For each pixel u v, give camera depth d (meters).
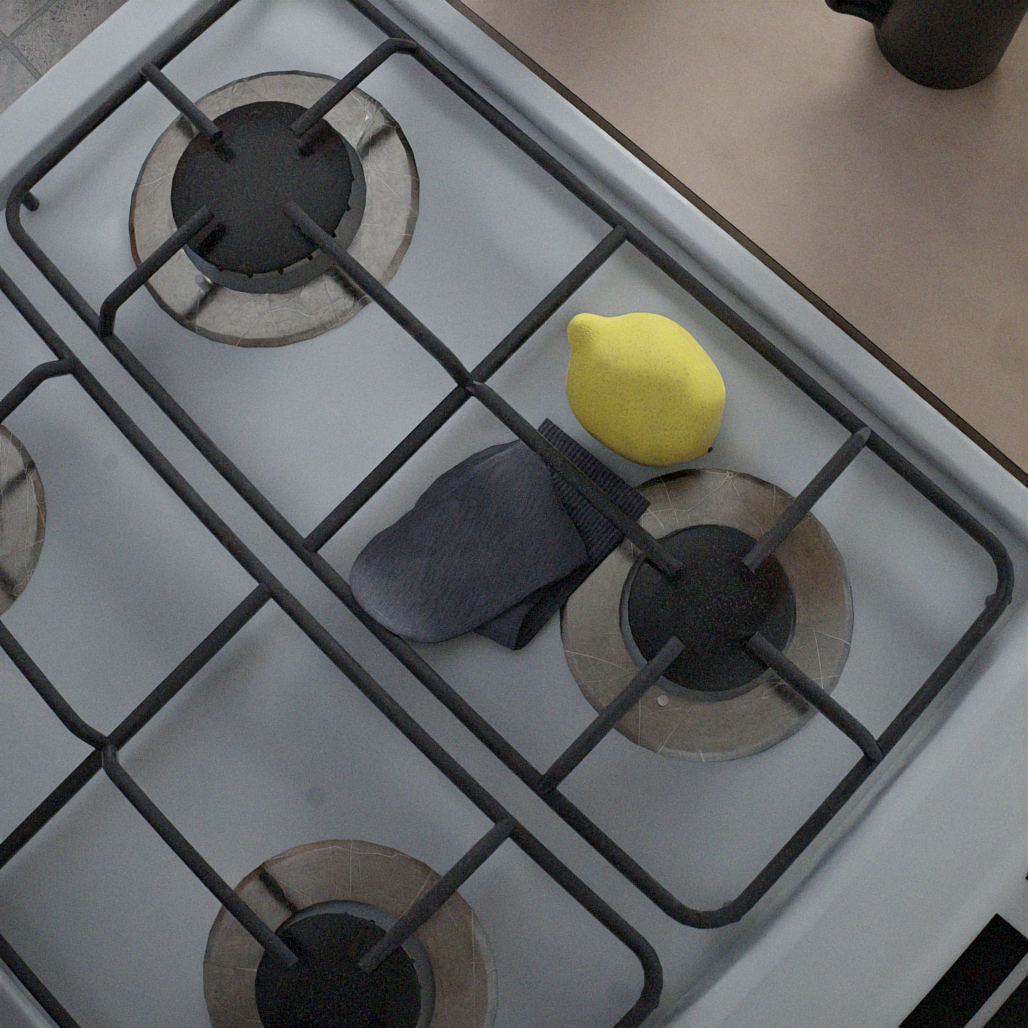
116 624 0.579
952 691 0.560
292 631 0.578
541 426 0.610
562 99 0.665
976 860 0.406
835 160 0.681
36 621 0.580
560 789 0.549
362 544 0.593
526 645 0.574
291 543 0.570
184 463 0.609
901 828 0.492
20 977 0.494
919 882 0.431
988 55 0.662
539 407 0.616
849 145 0.685
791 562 0.582
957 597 0.577
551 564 0.571
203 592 0.585
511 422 0.570
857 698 0.561
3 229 0.658
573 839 0.541
